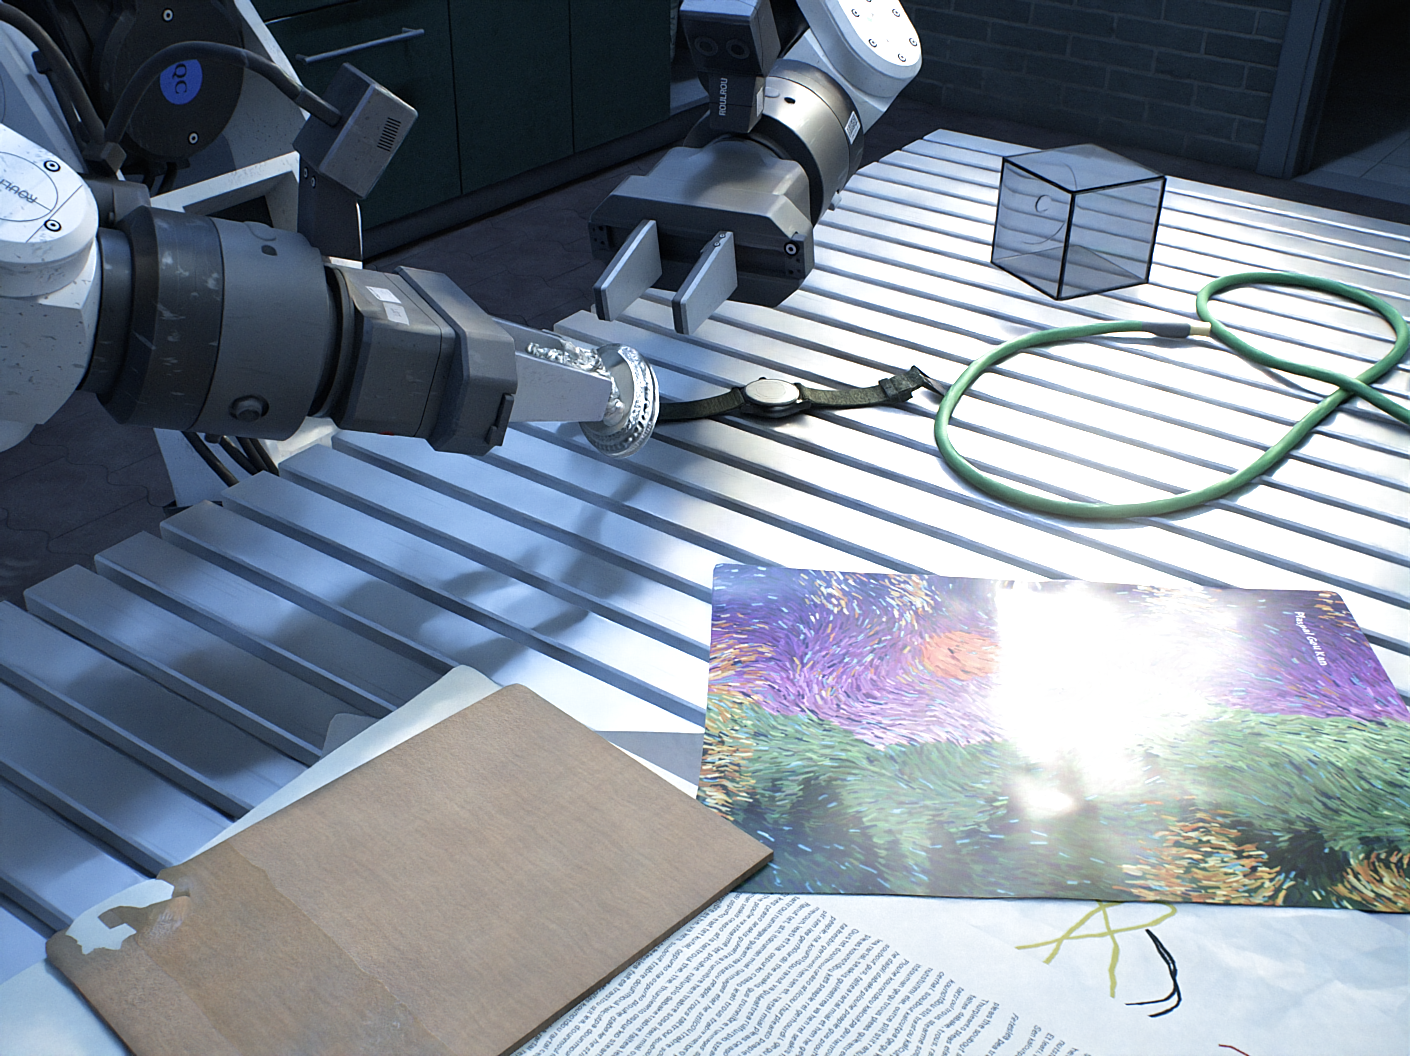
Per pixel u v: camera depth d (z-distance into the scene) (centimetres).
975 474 81.7
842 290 104.6
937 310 101.9
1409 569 75.7
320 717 64.6
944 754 62.9
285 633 69.7
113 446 243.6
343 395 64.5
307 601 72.7
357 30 285.8
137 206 63.5
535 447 85.0
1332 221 117.3
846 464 84.9
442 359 64.8
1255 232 115.1
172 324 58.9
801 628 70.5
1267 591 73.7
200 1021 50.4
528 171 342.4
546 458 83.9
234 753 62.5
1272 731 64.7
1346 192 355.4
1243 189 356.4
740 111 82.7
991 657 68.6
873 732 64.1
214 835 58.5
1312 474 83.7
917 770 62.0
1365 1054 50.5
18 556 216.1
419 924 54.1
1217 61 361.7
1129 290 105.3
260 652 69.6
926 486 82.4
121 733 63.7
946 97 408.0
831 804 60.2
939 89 408.3
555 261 312.8
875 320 100.4
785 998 51.9
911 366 91.4
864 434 86.9
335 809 59.0
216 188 91.2
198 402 61.0
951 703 65.8
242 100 99.1
